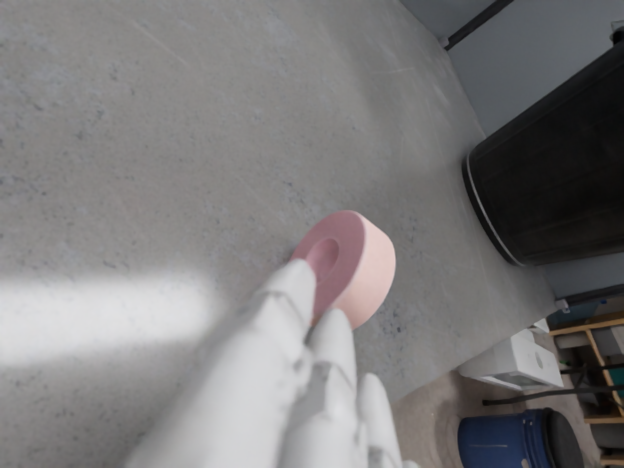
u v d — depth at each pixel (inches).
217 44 10.24
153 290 6.27
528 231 19.42
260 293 2.66
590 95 16.79
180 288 6.63
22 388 4.55
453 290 14.96
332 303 6.54
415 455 50.89
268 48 12.11
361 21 20.42
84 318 5.36
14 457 4.25
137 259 6.28
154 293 6.26
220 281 7.29
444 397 61.90
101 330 5.46
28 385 4.61
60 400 4.78
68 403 4.83
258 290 2.71
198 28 9.92
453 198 19.55
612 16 26.42
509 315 18.68
